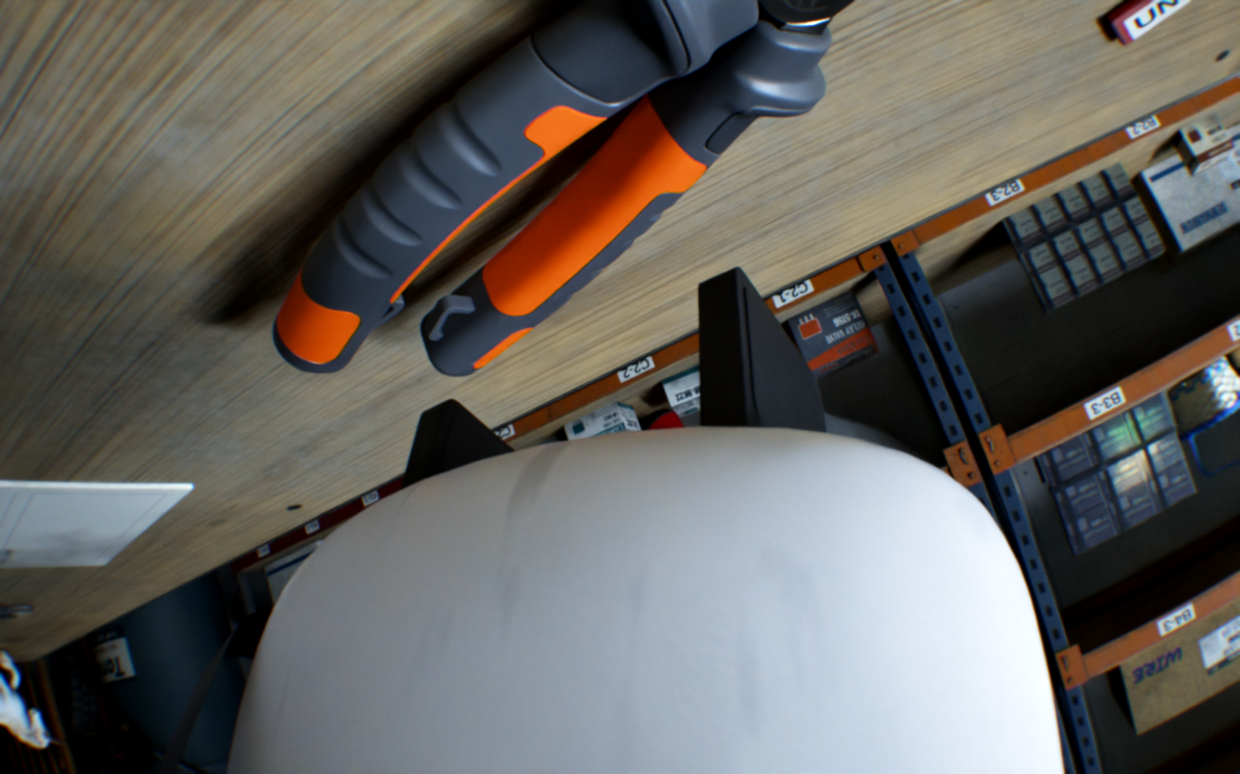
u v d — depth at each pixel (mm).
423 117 141
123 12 83
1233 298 1562
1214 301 1587
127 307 153
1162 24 187
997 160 260
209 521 340
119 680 1977
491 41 128
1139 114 256
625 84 119
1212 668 1143
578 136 128
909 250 1450
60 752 2211
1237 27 198
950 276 1737
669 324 311
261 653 53
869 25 159
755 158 204
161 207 128
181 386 201
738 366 64
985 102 212
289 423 262
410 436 329
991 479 1740
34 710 453
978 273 1806
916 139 223
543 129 122
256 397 230
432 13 115
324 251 138
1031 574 1285
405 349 242
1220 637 1147
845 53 167
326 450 305
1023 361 1797
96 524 273
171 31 92
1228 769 1239
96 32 83
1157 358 1647
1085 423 1279
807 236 272
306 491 351
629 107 163
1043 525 1728
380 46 118
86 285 137
